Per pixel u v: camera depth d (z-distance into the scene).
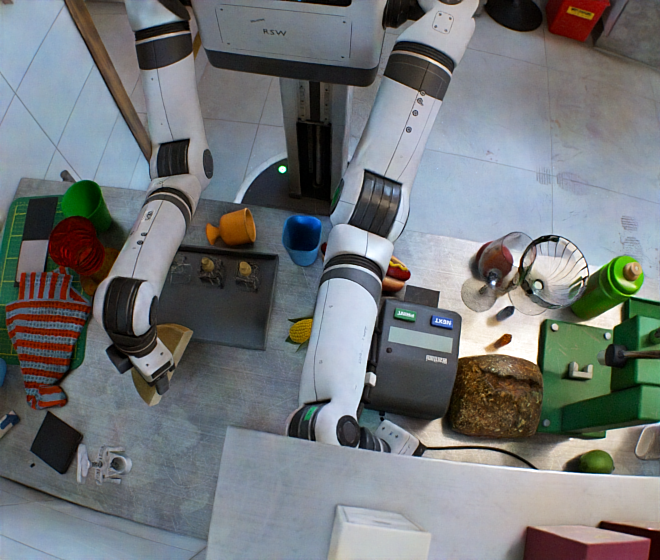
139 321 0.614
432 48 0.678
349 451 0.431
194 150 0.820
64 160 1.298
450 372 0.826
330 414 0.552
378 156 0.704
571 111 2.183
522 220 2.022
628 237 2.015
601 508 0.416
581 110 2.188
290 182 1.656
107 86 1.430
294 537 0.410
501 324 0.978
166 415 0.921
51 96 1.156
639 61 2.287
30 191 1.042
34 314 0.951
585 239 2.007
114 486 0.881
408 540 0.305
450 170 2.075
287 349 0.959
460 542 0.410
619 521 0.401
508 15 2.314
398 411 0.868
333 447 0.432
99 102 1.414
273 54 0.797
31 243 1.003
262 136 2.104
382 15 0.689
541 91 2.208
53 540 0.592
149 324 0.634
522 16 2.315
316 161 1.603
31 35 0.994
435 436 0.920
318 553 0.407
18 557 0.474
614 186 2.081
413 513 0.417
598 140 2.145
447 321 0.858
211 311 0.972
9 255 0.998
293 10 0.693
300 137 1.575
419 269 1.005
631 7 1.908
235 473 0.424
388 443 0.627
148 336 0.667
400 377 0.830
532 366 0.895
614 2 2.032
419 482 0.424
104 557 0.593
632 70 2.283
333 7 0.678
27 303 0.960
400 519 0.368
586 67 2.267
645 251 2.001
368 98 2.164
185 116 0.802
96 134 1.446
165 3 0.734
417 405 0.834
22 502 0.740
